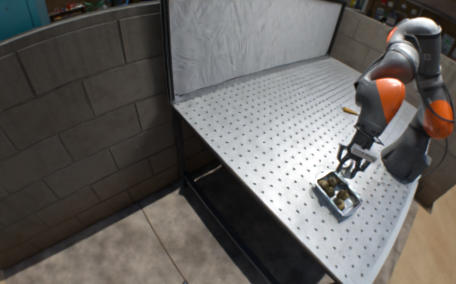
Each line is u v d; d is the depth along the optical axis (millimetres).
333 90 1487
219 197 1782
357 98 608
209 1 948
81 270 1194
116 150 1215
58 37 645
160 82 1134
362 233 694
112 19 756
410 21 567
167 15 840
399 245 1477
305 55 1837
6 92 602
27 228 1020
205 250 1445
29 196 932
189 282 1267
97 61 827
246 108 1198
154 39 946
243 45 1301
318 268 1374
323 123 1168
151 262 1335
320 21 1631
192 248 1447
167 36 917
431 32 504
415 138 813
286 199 795
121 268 1268
